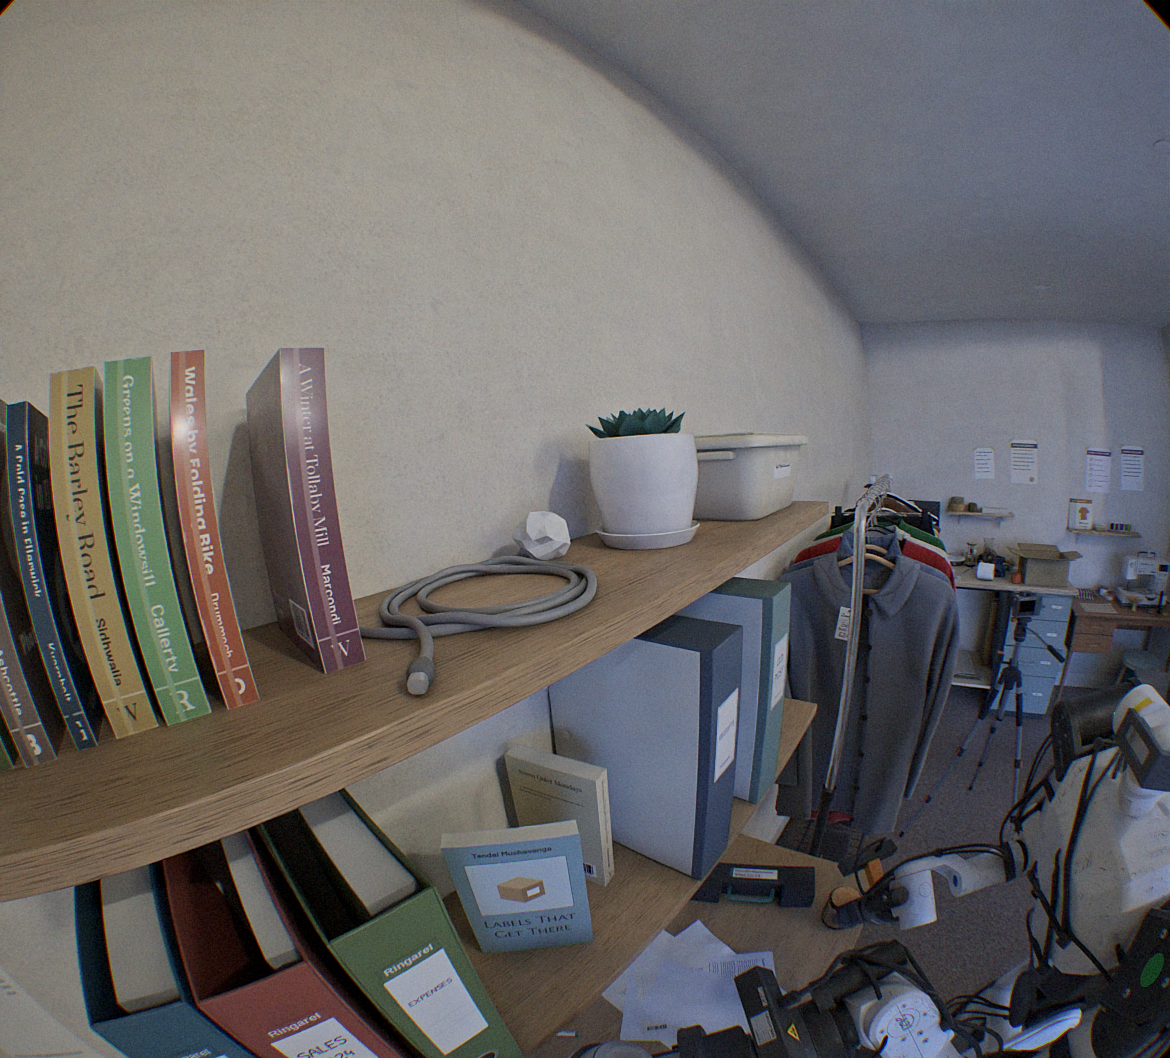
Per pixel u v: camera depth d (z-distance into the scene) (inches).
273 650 11.20
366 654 10.90
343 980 8.45
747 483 24.62
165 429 10.68
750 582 24.73
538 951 15.73
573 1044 20.14
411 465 17.74
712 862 19.87
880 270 68.75
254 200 11.31
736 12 17.91
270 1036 4.27
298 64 10.39
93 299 7.89
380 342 16.19
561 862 15.03
